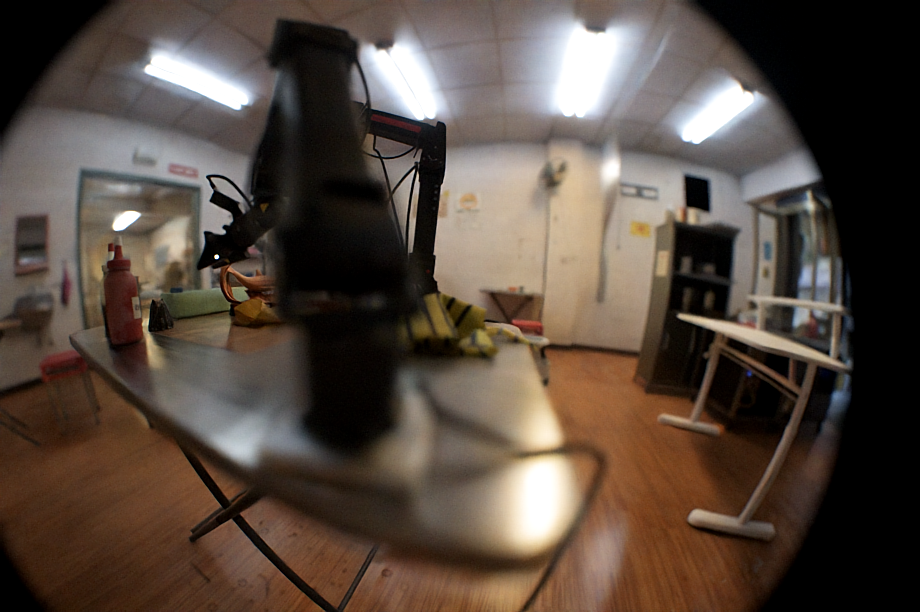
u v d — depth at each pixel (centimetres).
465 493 12.0
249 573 58.3
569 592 52.7
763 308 80.9
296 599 53.4
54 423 95.6
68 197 136.0
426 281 57.8
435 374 28.5
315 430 14.5
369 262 13.5
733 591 27.0
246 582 55.2
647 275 275.2
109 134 151.7
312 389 12.9
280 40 15.2
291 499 12.2
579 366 261.2
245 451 14.1
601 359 287.9
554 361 278.5
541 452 14.4
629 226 271.4
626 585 49.1
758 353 100.2
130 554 49.7
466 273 371.5
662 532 63.1
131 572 44.1
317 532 77.8
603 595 48.6
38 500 45.7
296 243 11.1
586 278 310.0
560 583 56.3
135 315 35.5
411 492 11.2
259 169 35.2
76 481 66.4
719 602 27.3
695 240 161.9
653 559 54.2
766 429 94.4
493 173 323.9
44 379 80.6
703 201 214.3
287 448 12.6
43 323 128.7
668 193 237.0
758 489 43.1
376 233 13.2
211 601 46.3
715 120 116.2
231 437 15.3
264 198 42.1
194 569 54.1
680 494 77.5
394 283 15.3
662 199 242.9
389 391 13.4
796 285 135.7
